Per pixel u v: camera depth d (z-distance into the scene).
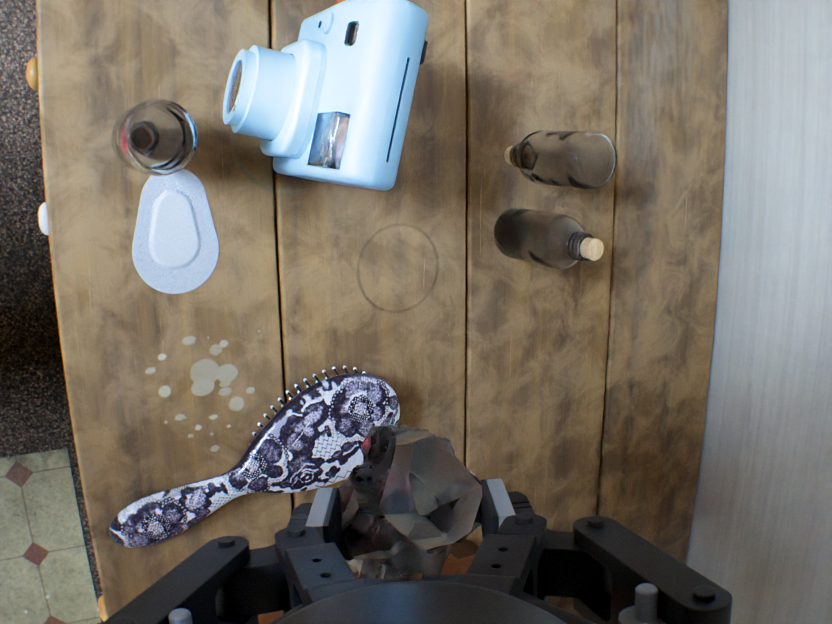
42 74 0.412
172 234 0.468
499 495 0.222
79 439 0.466
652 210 0.657
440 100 0.538
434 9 0.521
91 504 0.478
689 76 0.648
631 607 0.159
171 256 0.470
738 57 0.662
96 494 0.478
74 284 0.447
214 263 0.486
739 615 0.732
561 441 0.661
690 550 0.793
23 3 1.081
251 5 0.462
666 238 0.672
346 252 0.529
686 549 0.786
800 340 0.642
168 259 0.470
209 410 0.505
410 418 0.582
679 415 0.730
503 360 0.612
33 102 1.124
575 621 0.144
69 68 0.419
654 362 0.697
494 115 0.562
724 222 0.708
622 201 0.638
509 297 0.602
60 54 0.414
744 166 0.676
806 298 0.632
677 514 0.764
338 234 0.523
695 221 0.686
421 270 0.560
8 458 1.213
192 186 0.469
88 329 0.456
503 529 0.193
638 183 0.643
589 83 0.597
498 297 0.597
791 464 0.662
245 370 0.512
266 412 0.525
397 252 0.547
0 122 1.106
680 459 0.746
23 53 1.099
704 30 0.646
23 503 1.237
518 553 0.165
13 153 1.126
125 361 0.472
